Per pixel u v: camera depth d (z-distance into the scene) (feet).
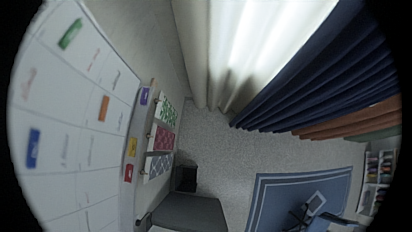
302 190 4.226
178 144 4.910
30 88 0.280
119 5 0.863
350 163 4.310
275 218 3.969
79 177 0.717
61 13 0.315
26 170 0.221
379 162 2.740
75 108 0.702
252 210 4.148
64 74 0.540
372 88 0.736
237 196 4.355
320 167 4.453
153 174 2.345
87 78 0.780
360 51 0.497
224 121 5.117
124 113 1.430
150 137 2.074
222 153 4.805
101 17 0.725
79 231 0.507
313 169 4.459
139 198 1.981
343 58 0.731
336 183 4.102
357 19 0.331
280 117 2.597
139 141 1.525
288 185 4.344
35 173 0.291
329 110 1.712
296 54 1.054
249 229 3.903
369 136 2.822
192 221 2.489
